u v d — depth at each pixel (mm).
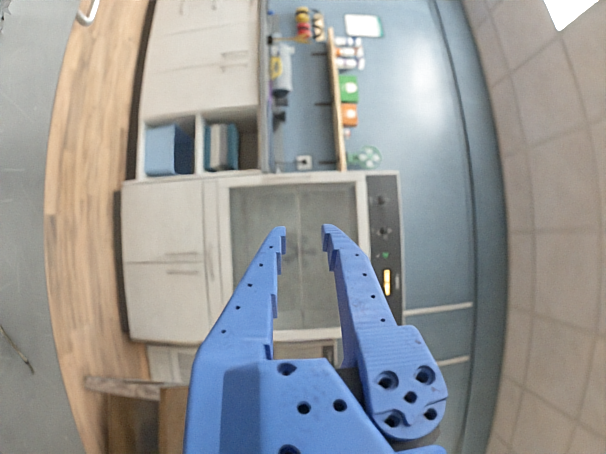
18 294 190
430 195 2090
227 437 60
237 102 1607
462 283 2078
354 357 80
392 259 1457
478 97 2120
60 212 1054
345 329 101
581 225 1325
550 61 1359
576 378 1246
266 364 70
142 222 1441
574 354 1305
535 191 1741
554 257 1571
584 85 1137
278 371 72
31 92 199
